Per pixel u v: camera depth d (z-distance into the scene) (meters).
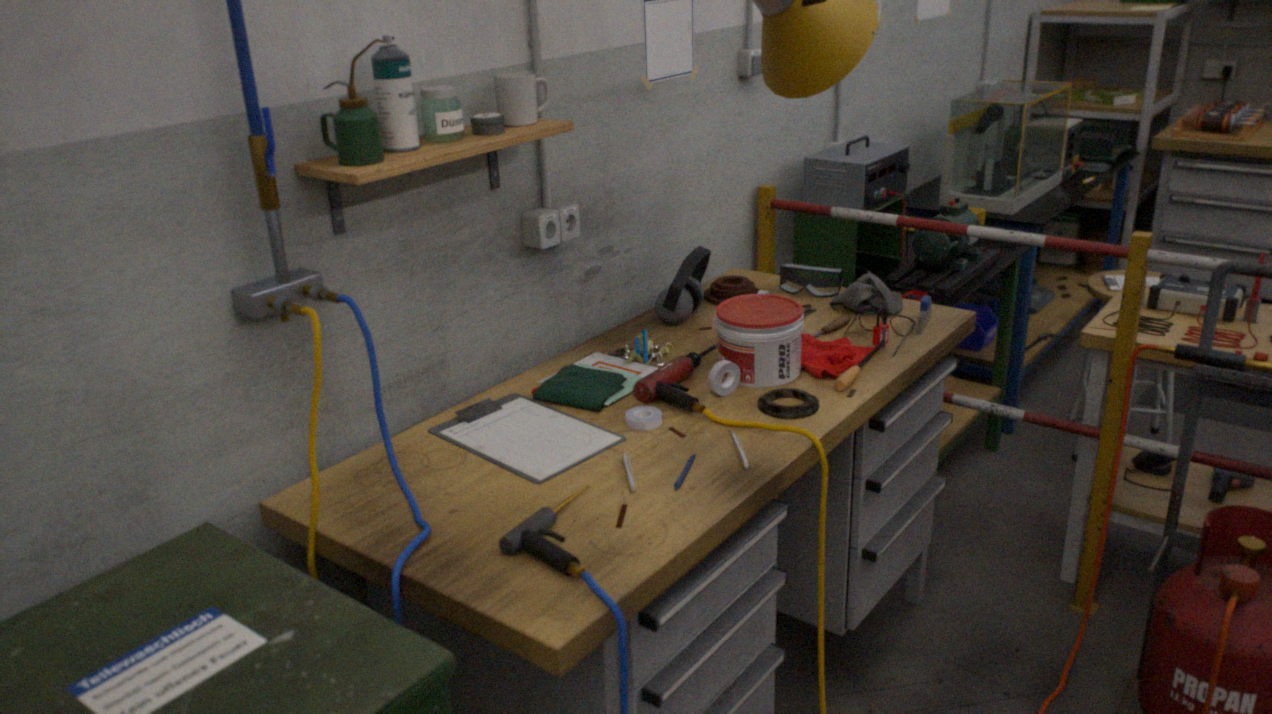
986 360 3.746
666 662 1.719
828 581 2.379
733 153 2.867
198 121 1.608
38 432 1.512
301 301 1.757
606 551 1.613
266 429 1.828
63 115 1.449
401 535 1.679
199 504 1.751
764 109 2.950
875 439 2.260
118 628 1.376
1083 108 4.555
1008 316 3.420
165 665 1.301
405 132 1.810
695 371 2.251
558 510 1.699
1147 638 2.458
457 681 1.903
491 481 1.833
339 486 1.837
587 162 2.376
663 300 2.481
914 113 3.801
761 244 3.027
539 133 1.982
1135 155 4.276
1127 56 4.981
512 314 2.280
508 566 1.585
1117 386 2.526
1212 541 2.173
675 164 2.656
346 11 1.780
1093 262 4.905
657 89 2.529
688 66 2.611
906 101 3.722
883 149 3.061
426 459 1.919
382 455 1.941
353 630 1.353
